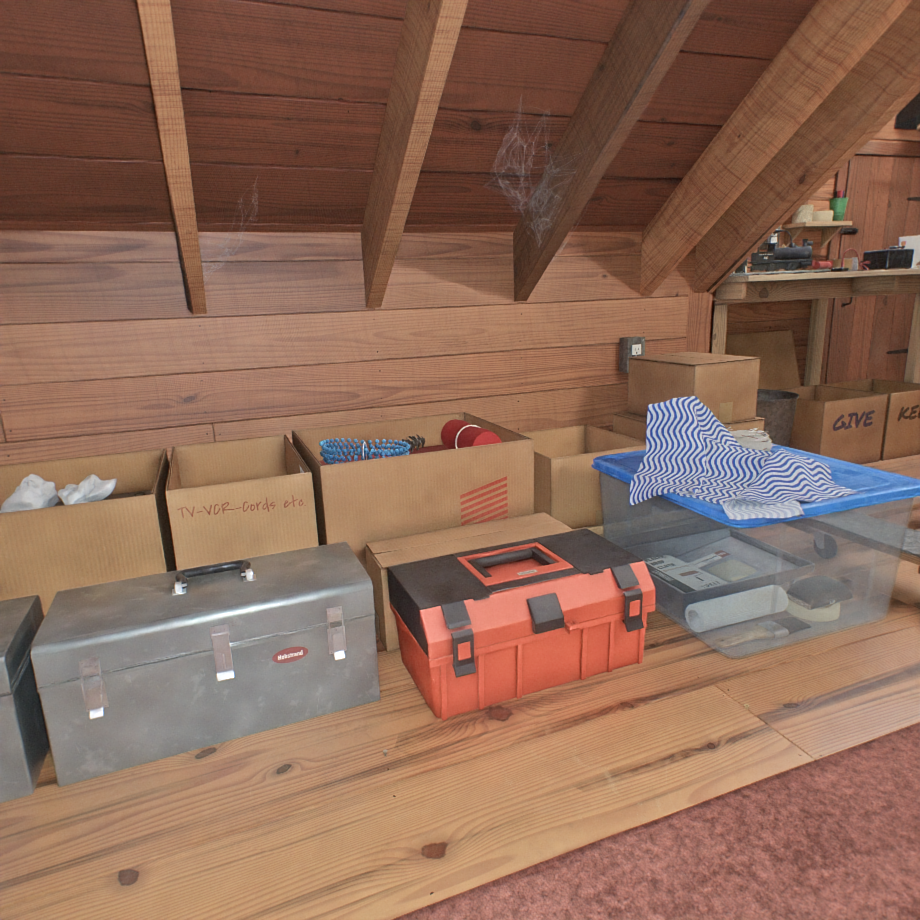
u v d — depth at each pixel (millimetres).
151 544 1288
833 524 1638
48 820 957
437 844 885
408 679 1261
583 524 1747
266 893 824
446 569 1255
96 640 995
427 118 1306
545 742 1073
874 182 3243
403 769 1024
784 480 1311
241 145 1456
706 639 1366
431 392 1982
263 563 1238
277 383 1810
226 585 1148
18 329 1567
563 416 2172
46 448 1640
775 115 1617
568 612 1177
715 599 1404
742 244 2041
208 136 1416
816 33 1495
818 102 1545
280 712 1130
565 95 1547
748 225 2007
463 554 1324
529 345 2070
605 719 1125
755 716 1121
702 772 998
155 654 1030
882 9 1357
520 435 1618
